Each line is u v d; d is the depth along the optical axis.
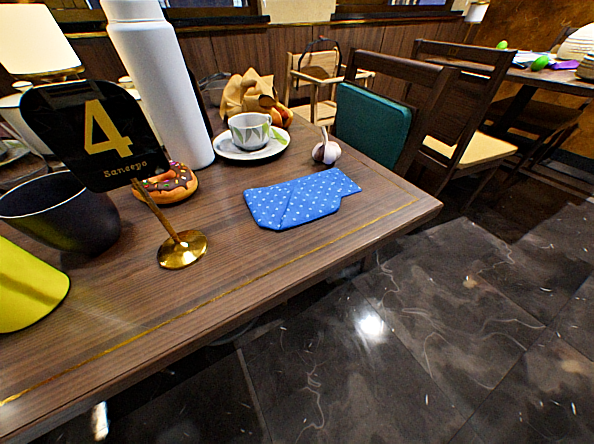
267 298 0.228
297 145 0.478
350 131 0.764
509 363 0.797
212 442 0.662
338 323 0.909
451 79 0.466
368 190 0.357
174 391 0.753
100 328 0.207
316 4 1.210
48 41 0.262
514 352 0.822
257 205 0.322
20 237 0.293
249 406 0.722
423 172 1.566
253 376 0.781
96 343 0.197
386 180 0.377
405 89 1.028
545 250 1.163
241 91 0.537
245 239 0.285
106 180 0.178
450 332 0.877
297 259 0.261
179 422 0.695
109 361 0.187
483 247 1.183
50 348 0.195
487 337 0.861
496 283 1.029
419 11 1.511
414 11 1.493
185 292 0.232
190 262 0.254
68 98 0.138
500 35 1.845
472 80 0.781
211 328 0.207
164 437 0.671
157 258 0.258
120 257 0.266
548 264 1.099
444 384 0.756
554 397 0.725
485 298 0.977
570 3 1.490
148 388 0.760
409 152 0.582
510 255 1.143
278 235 0.289
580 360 0.799
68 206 0.212
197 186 0.372
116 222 0.268
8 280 0.183
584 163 1.695
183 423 0.694
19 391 0.172
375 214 0.315
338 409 0.713
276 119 0.513
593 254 1.139
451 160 0.944
